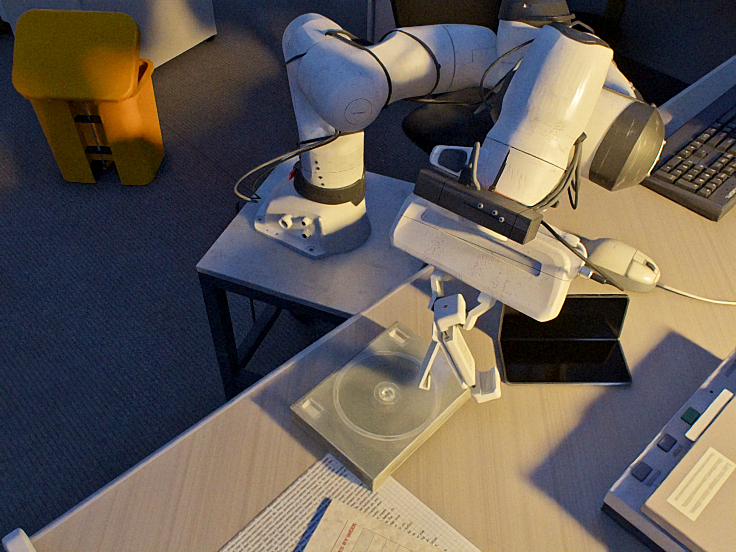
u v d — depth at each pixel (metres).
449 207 0.681
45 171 2.333
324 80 1.034
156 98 2.650
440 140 1.647
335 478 0.795
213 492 0.783
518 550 0.741
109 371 1.770
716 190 1.121
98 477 1.568
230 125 2.531
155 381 1.750
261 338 1.607
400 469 0.805
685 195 1.120
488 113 1.707
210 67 2.813
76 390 1.729
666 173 1.153
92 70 2.013
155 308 1.918
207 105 2.621
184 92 2.682
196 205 2.221
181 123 2.537
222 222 2.166
